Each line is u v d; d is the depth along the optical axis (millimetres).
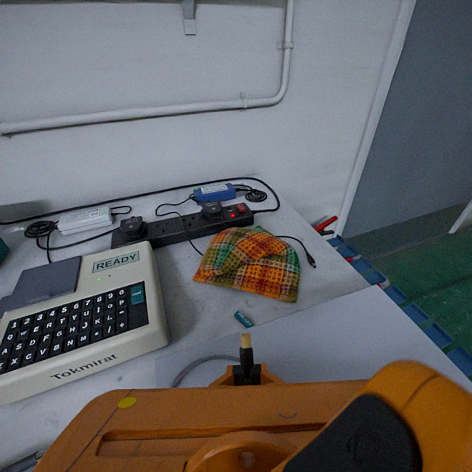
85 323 279
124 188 628
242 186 675
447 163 1127
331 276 407
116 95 497
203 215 488
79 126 506
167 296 378
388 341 279
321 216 1012
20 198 546
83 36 422
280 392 137
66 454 95
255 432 90
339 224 1075
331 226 1084
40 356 247
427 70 751
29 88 437
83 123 505
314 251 458
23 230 525
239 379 178
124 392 141
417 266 1420
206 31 486
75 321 282
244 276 392
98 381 278
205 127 609
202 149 642
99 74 465
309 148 771
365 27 597
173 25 461
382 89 717
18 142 481
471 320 1126
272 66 577
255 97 608
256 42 532
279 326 297
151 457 94
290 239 488
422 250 1533
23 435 235
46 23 393
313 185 881
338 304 322
